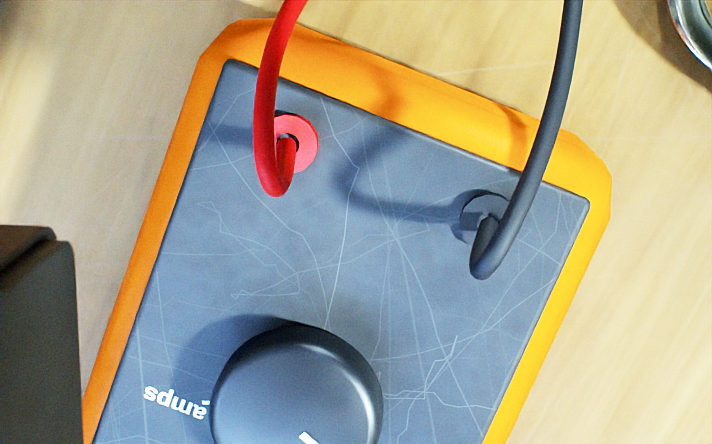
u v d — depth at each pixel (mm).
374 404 198
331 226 199
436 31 222
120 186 236
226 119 195
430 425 207
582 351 236
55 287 111
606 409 239
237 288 203
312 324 204
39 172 237
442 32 222
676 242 229
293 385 197
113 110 232
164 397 210
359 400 197
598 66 221
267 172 172
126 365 209
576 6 186
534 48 221
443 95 202
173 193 204
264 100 174
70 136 234
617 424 240
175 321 206
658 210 227
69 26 228
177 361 208
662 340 234
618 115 223
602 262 231
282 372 197
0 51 231
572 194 194
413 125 196
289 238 200
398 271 200
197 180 199
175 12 225
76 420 119
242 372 197
